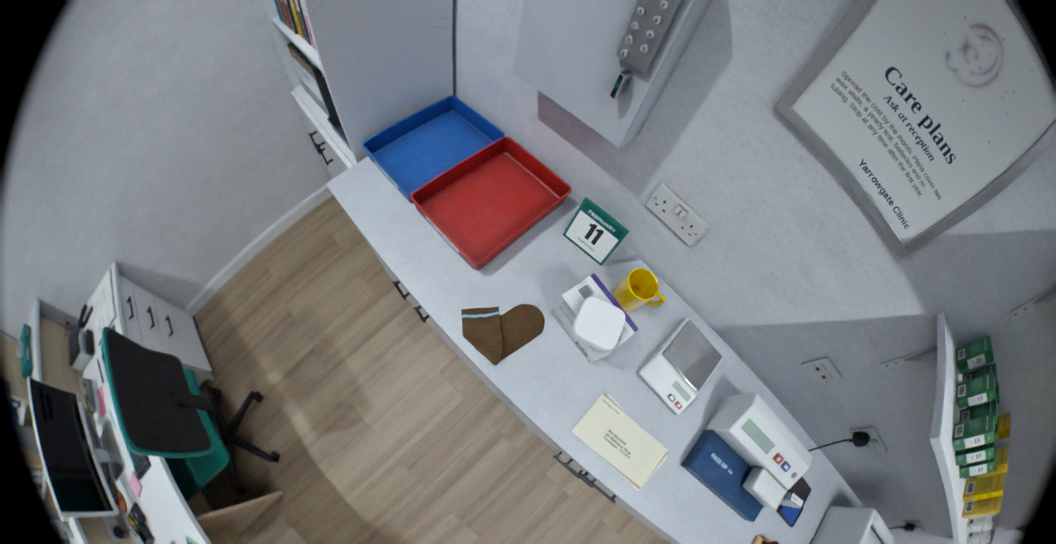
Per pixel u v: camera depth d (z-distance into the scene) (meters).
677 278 0.813
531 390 0.669
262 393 1.224
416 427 1.350
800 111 0.346
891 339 0.397
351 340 1.446
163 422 0.477
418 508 1.192
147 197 0.680
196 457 0.659
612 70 0.469
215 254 1.223
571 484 1.362
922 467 0.376
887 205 0.306
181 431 0.542
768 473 0.572
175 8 0.331
